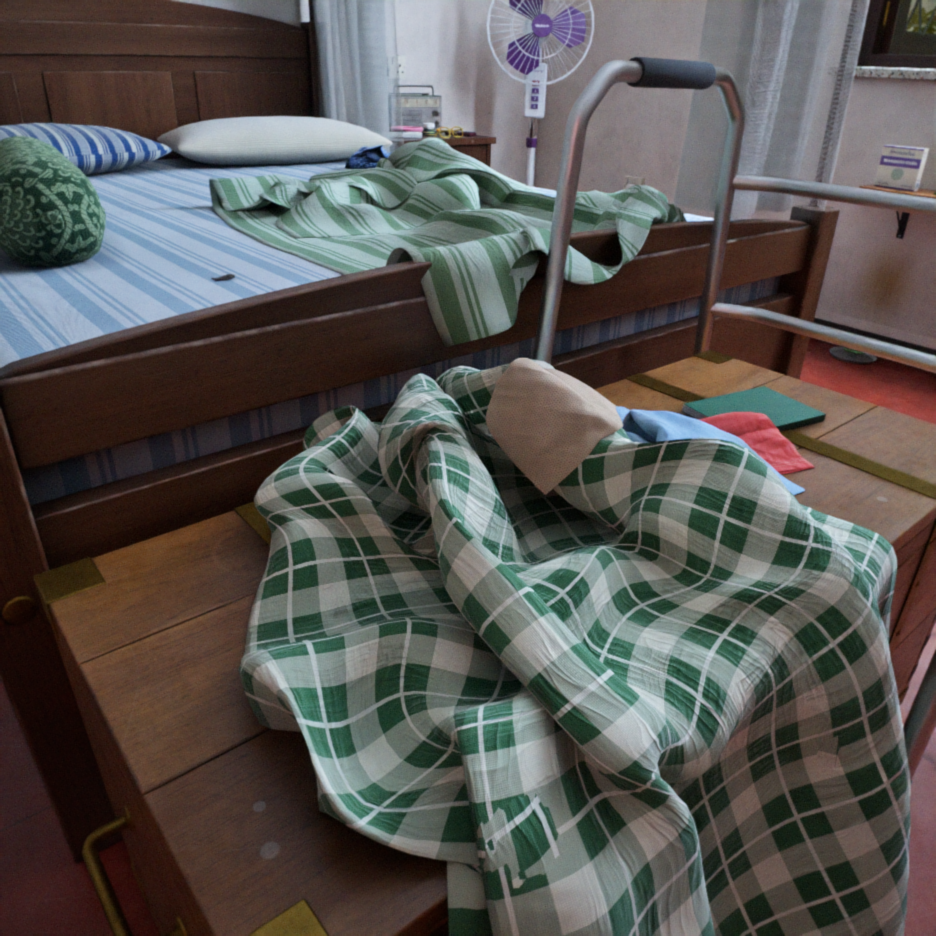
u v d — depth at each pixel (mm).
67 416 669
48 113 2182
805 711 545
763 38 1072
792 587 551
